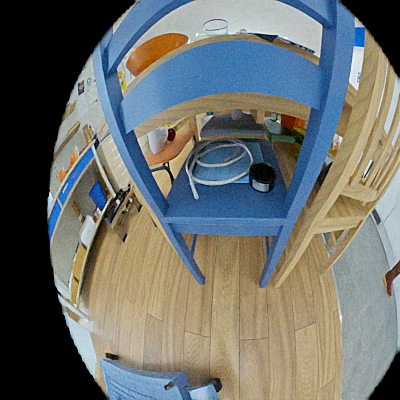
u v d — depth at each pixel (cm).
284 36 125.7
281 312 49.1
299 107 19.7
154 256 66.0
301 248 33.0
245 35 8.2
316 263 61.9
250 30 131.5
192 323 46.1
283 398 19.9
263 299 54.0
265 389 25.5
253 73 7.8
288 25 75.5
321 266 60.1
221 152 44.3
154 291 52.6
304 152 15.6
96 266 46.0
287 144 51.4
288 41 7.0
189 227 30.5
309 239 30.2
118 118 7.8
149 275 57.8
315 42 87.3
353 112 7.9
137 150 14.6
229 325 47.0
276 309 50.3
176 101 8.9
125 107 7.4
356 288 43.8
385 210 48.5
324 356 28.1
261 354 37.7
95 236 66.7
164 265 63.2
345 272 53.5
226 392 25.4
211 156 42.7
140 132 21.2
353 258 57.5
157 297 50.9
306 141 14.5
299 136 35.9
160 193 24.3
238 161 39.6
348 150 11.6
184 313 48.6
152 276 57.8
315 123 11.3
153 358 28.4
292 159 42.1
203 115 340.1
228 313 50.5
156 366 26.0
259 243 72.9
